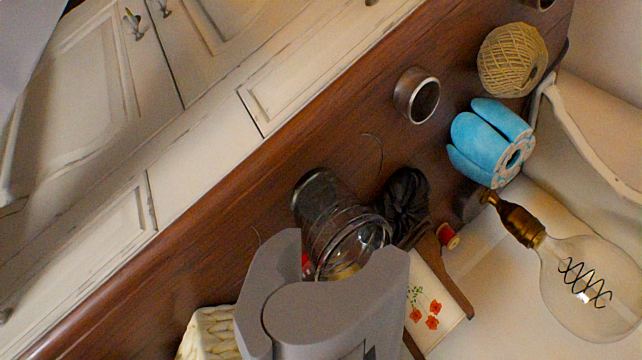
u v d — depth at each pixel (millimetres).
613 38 636
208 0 589
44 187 463
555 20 438
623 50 632
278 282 186
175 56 513
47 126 571
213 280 349
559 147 525
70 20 818
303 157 326
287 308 169
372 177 403
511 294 560
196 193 346
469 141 404
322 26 412
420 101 365
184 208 342
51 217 420
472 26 358
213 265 337
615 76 672
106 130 490
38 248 399
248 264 365
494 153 383
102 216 388
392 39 320
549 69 480
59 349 295
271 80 385
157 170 389
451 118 427
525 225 492
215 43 493
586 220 560
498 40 354
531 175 626
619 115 673
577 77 747
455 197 547
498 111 395
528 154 416
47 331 326
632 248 505
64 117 563
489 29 376
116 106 522
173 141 405
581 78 740
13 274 392
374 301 175
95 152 464
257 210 330
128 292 302
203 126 399
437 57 354
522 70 345
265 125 356
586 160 494
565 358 495
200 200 306
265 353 145
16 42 239
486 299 570
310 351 150
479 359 533
